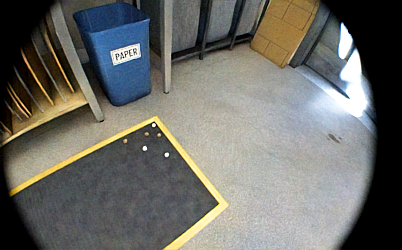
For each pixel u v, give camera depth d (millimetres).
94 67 832
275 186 764
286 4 1160
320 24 1079
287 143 920
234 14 1284
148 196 685
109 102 969
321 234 645
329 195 756
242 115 1010
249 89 1164
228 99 1081
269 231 648
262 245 615
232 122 970
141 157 783
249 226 655
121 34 656
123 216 629
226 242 615
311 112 1100
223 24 1227
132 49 739
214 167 794
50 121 852
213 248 599
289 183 780
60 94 682
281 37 1294
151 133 866
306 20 1102
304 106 1128
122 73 801
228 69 1283
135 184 708
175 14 942
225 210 685
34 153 735
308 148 915
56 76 820
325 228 661
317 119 1066
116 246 566
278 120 1017
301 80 1322
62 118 871
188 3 929
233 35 1351
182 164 783
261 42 1438
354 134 1029
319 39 1254
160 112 961
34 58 641
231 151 855
